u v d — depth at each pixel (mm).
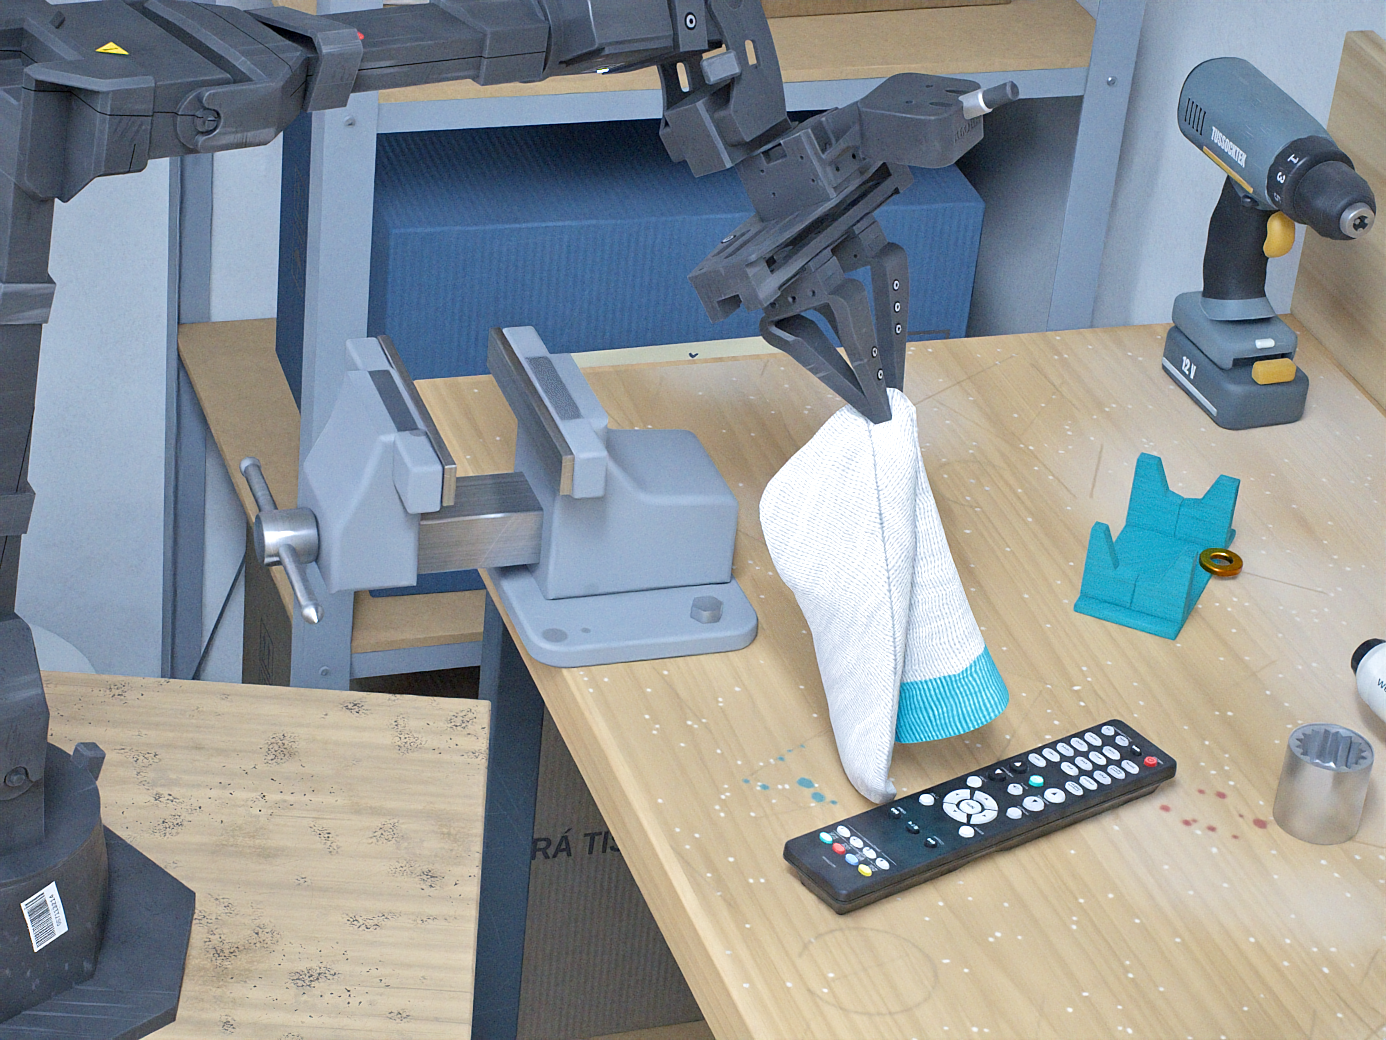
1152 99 2530
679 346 2525
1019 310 2785
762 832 1764
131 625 3059
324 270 2344
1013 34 2470
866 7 2475
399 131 2311
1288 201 2078
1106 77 2460
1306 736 1804
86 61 1404
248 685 1829
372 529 1843
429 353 2471
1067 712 1882
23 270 1440
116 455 2965
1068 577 2002
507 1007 2347
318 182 2321
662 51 1594
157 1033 1585
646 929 2795
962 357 2220
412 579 1869
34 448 2937
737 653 1902
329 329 2369
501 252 2444
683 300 2507
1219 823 1807
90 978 1599
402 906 1681
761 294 1607
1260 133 2096
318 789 1756
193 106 1422
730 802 1783
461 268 2442
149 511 3005
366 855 1713
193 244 2866
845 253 1679
